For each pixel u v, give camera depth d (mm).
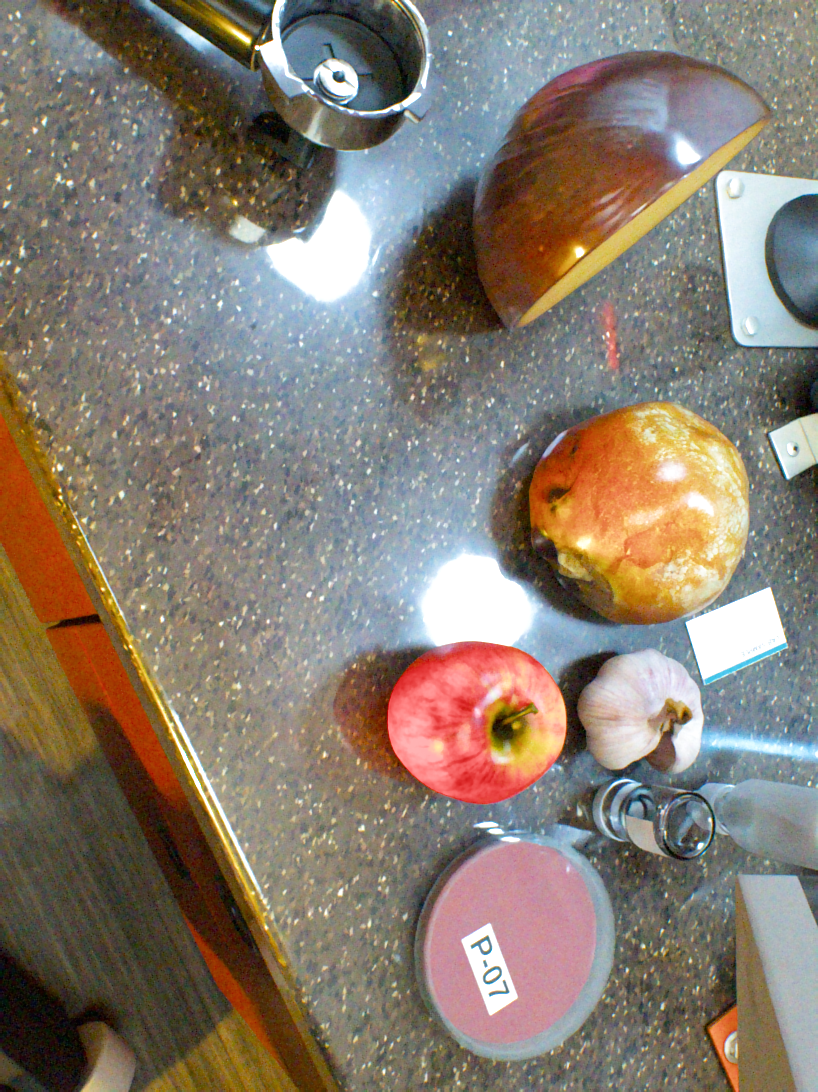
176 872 987
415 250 444
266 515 407
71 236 384
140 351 392
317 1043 402
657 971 465
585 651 463
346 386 425
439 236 449
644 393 488
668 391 494
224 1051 1265
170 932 1250
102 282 388
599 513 418
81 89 390
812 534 525
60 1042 1024
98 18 395
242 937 725
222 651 395
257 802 396
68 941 1202
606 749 433
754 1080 51
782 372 525
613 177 355
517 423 458
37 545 808
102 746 1098
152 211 398
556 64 482
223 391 404
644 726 430
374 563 424
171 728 387
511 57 472
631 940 461
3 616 1201
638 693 430
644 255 495
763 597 507
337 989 403
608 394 480
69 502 377
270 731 401
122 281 391
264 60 356
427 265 446
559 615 459
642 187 353
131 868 1237
